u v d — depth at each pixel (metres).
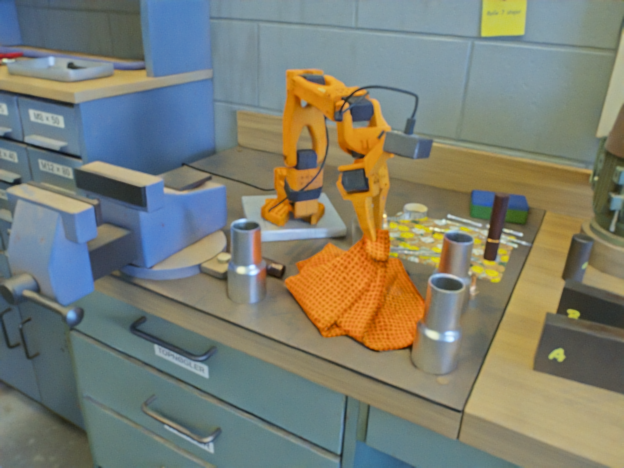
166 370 0.837
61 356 1.416
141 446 0.971
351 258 0.661
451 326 0.547
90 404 1.012
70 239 0.575
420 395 0.538
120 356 0.895
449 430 0.538
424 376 0.563
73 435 1.593
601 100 0.918
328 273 0.663
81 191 1.101
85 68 1.158
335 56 1.138
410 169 1.123
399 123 1.121
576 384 0.559
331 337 0.620
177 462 0.926
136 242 0.692
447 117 1.065
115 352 0.903
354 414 0.669
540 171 0.992
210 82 1.319
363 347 0.605
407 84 1.082
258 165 1.198
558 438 0.489
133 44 1.415
